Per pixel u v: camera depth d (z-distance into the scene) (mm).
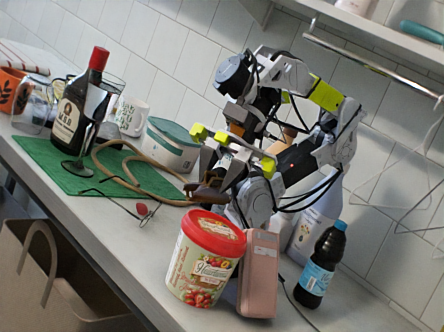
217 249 817
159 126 1428
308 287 1020
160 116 1754
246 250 889
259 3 1455
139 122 1550
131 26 1868
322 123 1096
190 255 832
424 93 976
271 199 1036
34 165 1072
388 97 1278
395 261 1245
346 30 1237
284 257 1226
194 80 1670
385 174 1272
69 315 1316
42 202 1099
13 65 1654
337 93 1014
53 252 1357
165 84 1748
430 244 1197
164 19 1768
